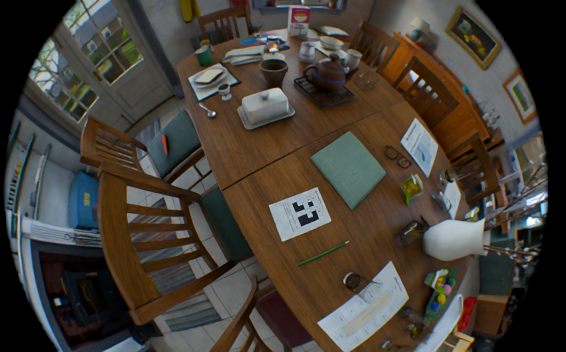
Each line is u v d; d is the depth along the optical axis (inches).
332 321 12.49
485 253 4.40
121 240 9.45
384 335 10.99
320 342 11.64
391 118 20.52
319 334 12.04
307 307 13.23
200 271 40.45
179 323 33.57
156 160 30.92
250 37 29.13
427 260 13.81
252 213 16.22
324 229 15.70
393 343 10.15
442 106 41.46
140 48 29.17
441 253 10.36
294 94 21.20
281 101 17.33
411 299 12.31
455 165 21.83
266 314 22.34
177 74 48.96
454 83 27.00
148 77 44.38
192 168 50.15
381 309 12.43
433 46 28.90
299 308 13.22
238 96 21.16
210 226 28.04
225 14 28.44
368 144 18.75
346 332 11.84
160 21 22.27
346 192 16.62
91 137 13.96
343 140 18.60
